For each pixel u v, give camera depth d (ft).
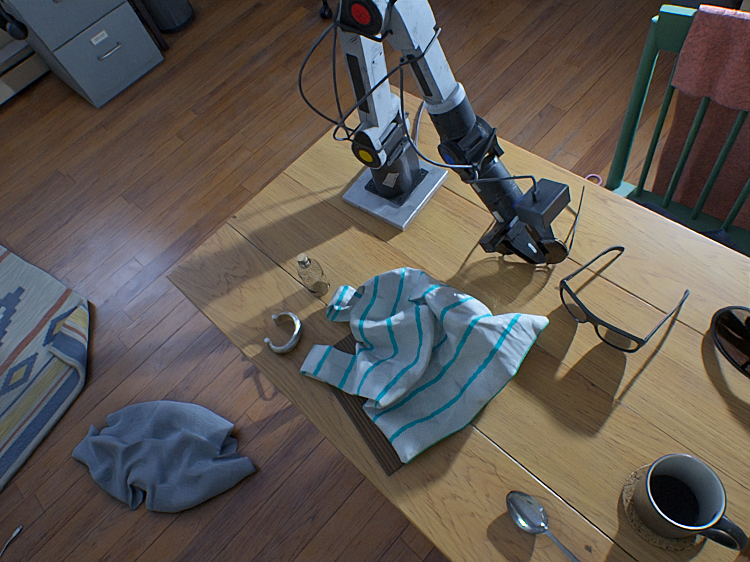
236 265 3.418
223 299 3.303
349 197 3.448
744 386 2.463
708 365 2.540
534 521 2.344
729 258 2.786
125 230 7.246
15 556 5.268
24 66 9.229
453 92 2.489
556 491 2.398
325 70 8.124
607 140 6.389
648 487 2.041
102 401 5.960
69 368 6.246
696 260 2.817
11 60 9.107
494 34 7.764
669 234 2.923
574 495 2.376
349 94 7.738
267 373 2.984
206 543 4.964
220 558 4.873
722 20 2.999
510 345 2.546
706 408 2.448
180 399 5.777
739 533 1.946
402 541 4.643
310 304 3.157
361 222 3.392
